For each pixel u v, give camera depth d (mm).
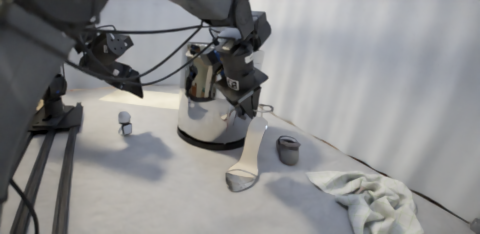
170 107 926
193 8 277
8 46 103
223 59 396
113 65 524
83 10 134
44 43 121
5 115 111
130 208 376
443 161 468
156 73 1227
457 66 413
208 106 594
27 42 112
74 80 979
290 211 432
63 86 580
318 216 423
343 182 538
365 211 385
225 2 284
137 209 377
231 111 608
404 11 505
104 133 627
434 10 440
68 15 126
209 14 286
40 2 108
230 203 438
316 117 817
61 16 122
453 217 423
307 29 815
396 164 579
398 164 572
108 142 583
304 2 794
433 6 440
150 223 353
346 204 441
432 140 479
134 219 353
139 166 507
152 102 957
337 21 686
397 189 438
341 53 697
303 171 587
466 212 412
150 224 351
